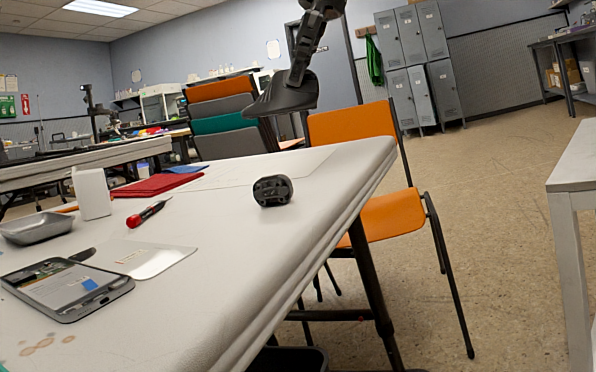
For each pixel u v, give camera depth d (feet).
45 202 10.793
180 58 19.091
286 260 0.804
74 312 0.428
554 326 2.742
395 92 15.637
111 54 19.905
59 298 0.467
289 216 1.101
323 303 3.962
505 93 16.741
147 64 19.398
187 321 0.493
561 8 16.216
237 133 4.239
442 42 15.589
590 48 14.433
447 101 15.342
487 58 16.982
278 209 1.195
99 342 0.377
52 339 0.341
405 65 15.689
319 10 1.657
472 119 16.781
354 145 2.389
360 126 4.475
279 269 0.760
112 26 17.302
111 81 19.582
